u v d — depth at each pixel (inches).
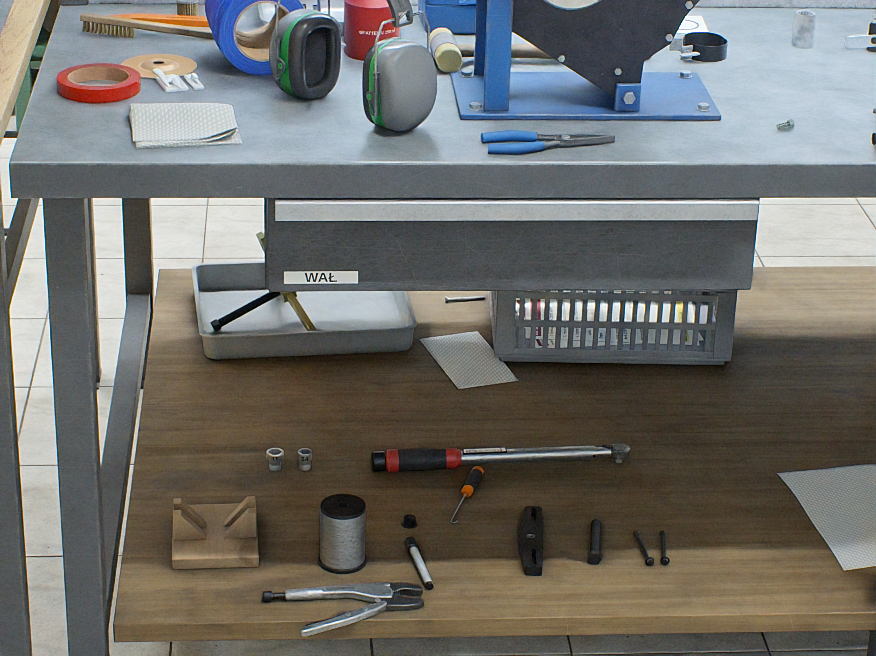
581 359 139.00
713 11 120.63
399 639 124.39
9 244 113.00
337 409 132.24
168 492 122.20
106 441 130.08
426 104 99.83
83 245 99.98
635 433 130.38
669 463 126.99
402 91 98.67
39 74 107.20
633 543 118.37
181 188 96.91
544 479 124.78
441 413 132.12
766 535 119.56
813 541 119.10
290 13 103.51
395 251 100.15
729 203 98.84
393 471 124.80
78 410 103.70
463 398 134.08
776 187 98.94
